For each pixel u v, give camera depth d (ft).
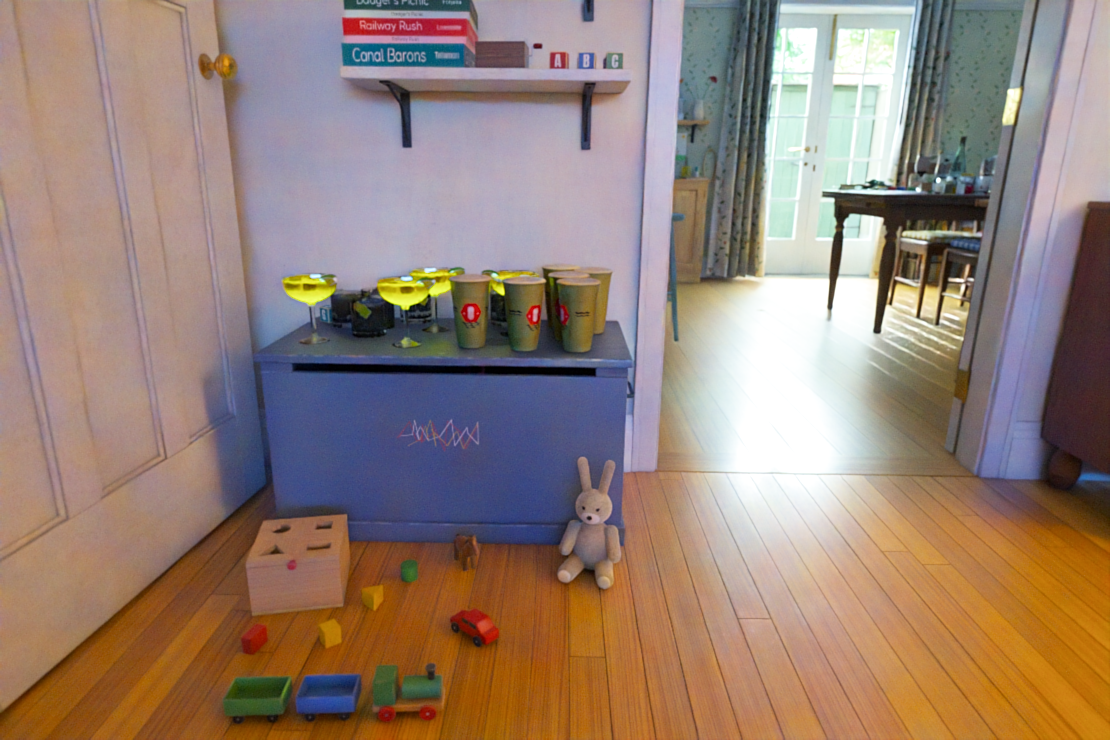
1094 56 5.560
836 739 3.470
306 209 5.994
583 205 5.946
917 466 6.739
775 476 6.500
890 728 3.543
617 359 4.835
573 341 4.960
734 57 17.497
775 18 16.903
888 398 8.837
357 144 5.839
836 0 17.206
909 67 17.192
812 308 14.808
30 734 3.440
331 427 5.042
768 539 5.372
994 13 17.272
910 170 14.476
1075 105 5.608
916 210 11.862
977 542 5.365
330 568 4.387
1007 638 4.248
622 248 6.041
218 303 5.342
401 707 3.551
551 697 3.726
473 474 5.126
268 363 4.916
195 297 5.090
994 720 3.604
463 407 4.983
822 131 18.805
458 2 4.853
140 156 4.401
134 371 4.478
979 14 17.284
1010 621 4.412
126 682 3.796
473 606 4.498
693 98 17.931
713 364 10.327
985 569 5.000
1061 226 5.928
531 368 6.184
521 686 3.803
